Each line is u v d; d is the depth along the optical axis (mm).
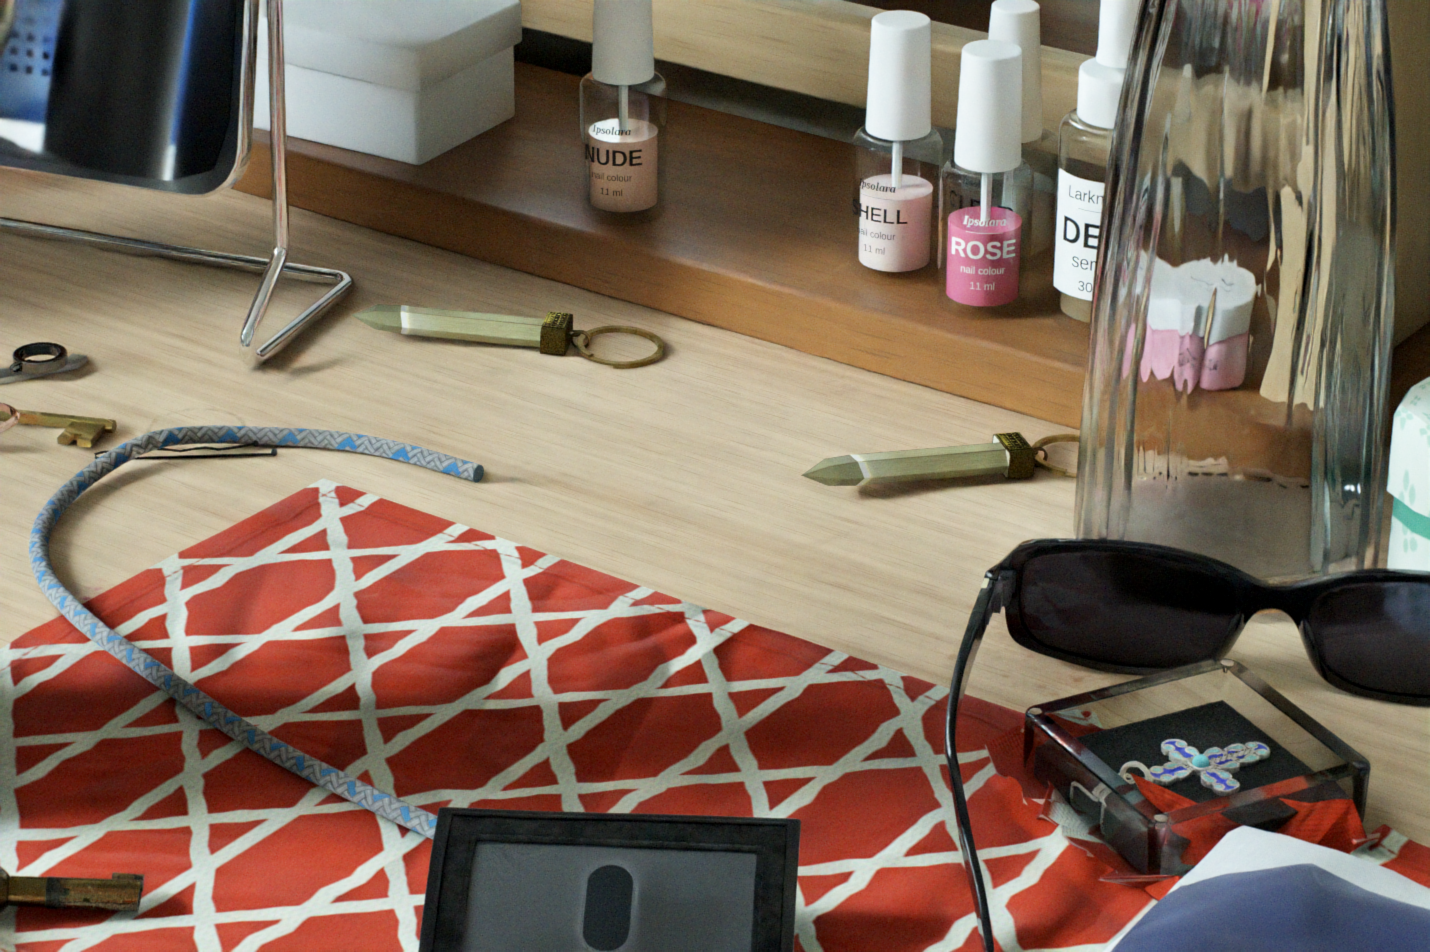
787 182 1153
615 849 790
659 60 1288
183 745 867
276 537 968
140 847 825
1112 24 1011
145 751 865
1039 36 1069
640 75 1103
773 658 908
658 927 775
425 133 1163
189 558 955
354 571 950
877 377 1066
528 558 957
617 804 843
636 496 993
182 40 1048
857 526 978
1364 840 819
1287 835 823
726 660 907
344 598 937
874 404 1049
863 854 825
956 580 949
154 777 854
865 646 916
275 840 828
